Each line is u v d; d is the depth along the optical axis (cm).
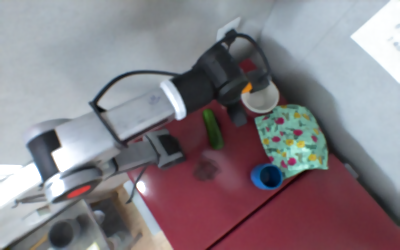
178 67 57.1
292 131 61.3
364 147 63.6
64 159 20.4
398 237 56.9
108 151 21.9
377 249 56.2
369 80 49.4
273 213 58.7
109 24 32.0
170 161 46.2
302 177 61.4
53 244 96.4
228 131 64.7
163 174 61.6
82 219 107.0
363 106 55.2
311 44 57.5
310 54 59.9
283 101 67.0
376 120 54.3
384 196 69.1
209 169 61.8
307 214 58.6
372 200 59.4
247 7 53.1
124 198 153.0
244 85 28.1
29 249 101.5
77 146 20.9
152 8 34.6
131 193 62.4
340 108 62.5
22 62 28.5
